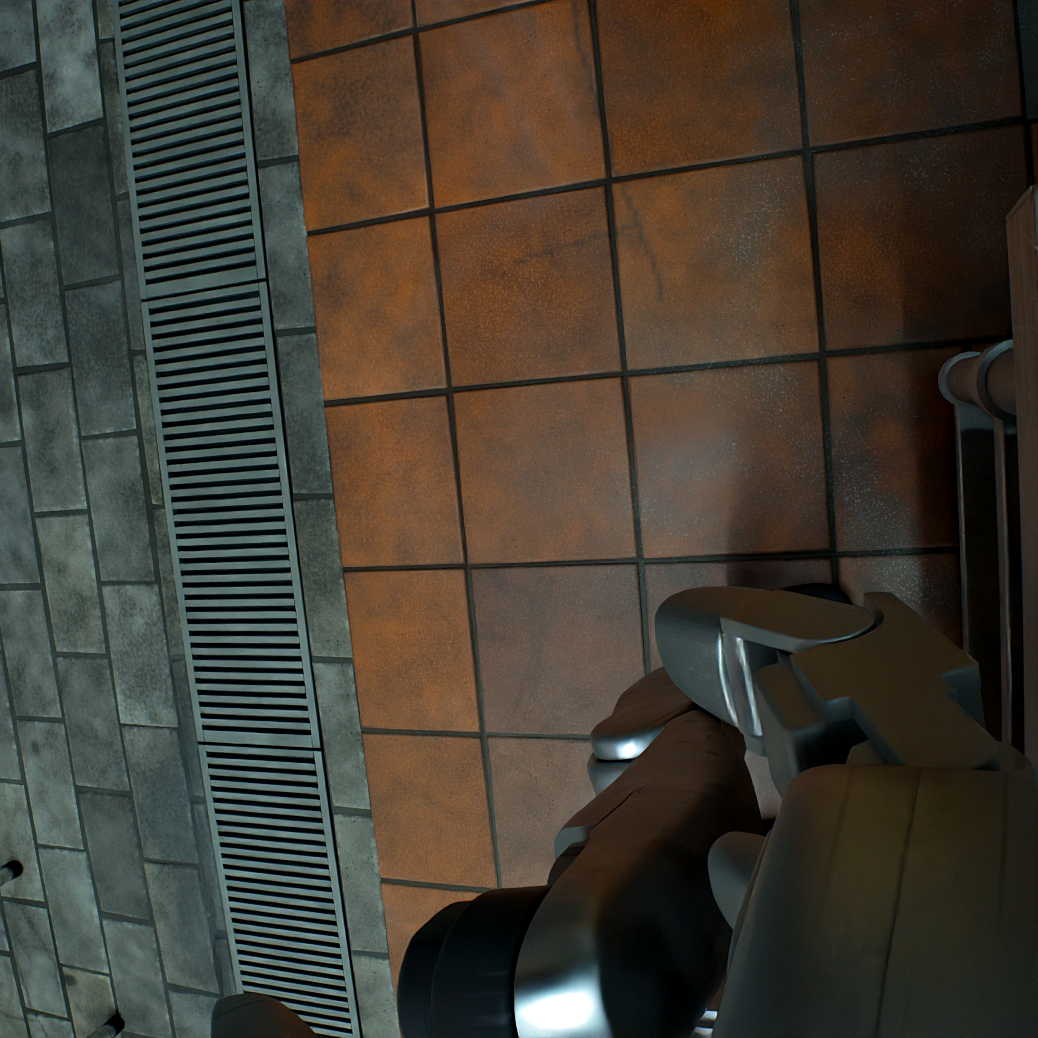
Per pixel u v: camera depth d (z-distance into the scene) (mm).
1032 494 216
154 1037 1447
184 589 1301
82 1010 1490
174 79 1218
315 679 1252
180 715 1338
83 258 1291
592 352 1071
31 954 1513
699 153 1006
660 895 438
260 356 1214
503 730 1169
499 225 1088
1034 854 88
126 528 1323
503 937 419
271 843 1310
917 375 963
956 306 943
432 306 1128
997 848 90
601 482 1088
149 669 1342
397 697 1212
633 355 1057
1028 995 75
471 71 1075
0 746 1467
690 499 1057
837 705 130
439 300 1127
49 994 1513
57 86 1272
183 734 1340
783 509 1025
